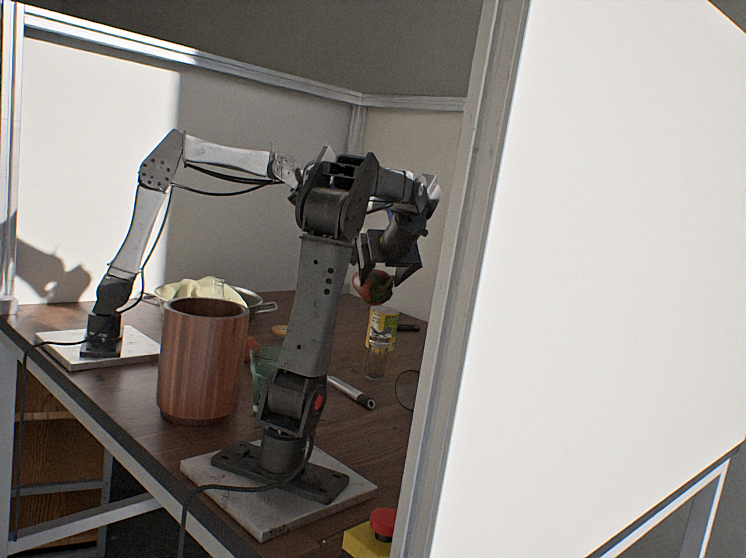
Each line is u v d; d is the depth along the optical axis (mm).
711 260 910
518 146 497
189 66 1704
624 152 631
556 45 501
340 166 905
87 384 1137
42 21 1403
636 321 762
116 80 1580
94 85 1546
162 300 1551
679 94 692
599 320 685
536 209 539
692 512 1395
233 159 1273
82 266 1628
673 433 980
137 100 1627
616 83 586
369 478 948
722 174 855
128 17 4197
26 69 1438
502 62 483
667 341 859
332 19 2704
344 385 1262
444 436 534
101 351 1235
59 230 1568
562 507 735
